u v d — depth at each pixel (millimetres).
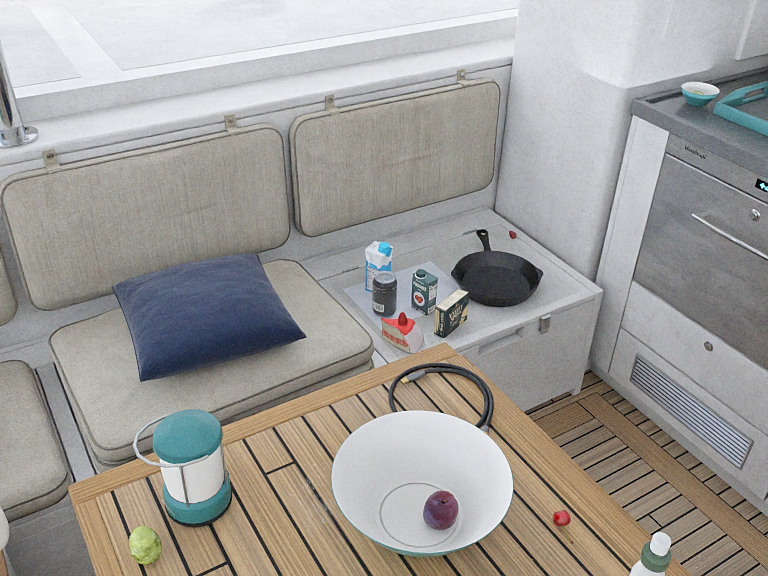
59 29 2190
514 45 2266
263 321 1673
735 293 1872
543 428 2285
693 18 1942
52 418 1748
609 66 1969
